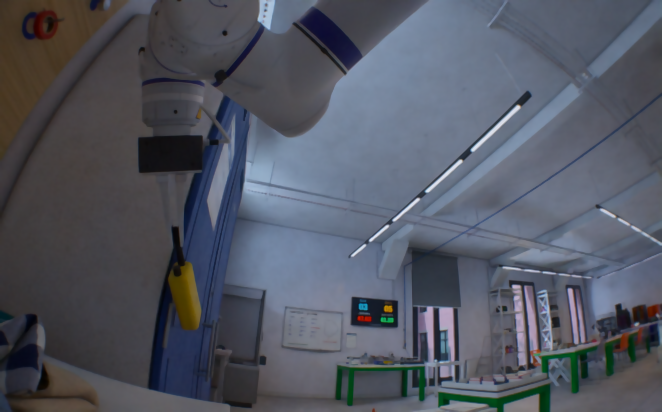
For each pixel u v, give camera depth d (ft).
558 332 23.766
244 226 19.591
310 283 19.326
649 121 7.741
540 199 14.870
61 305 1.195
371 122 10.984
